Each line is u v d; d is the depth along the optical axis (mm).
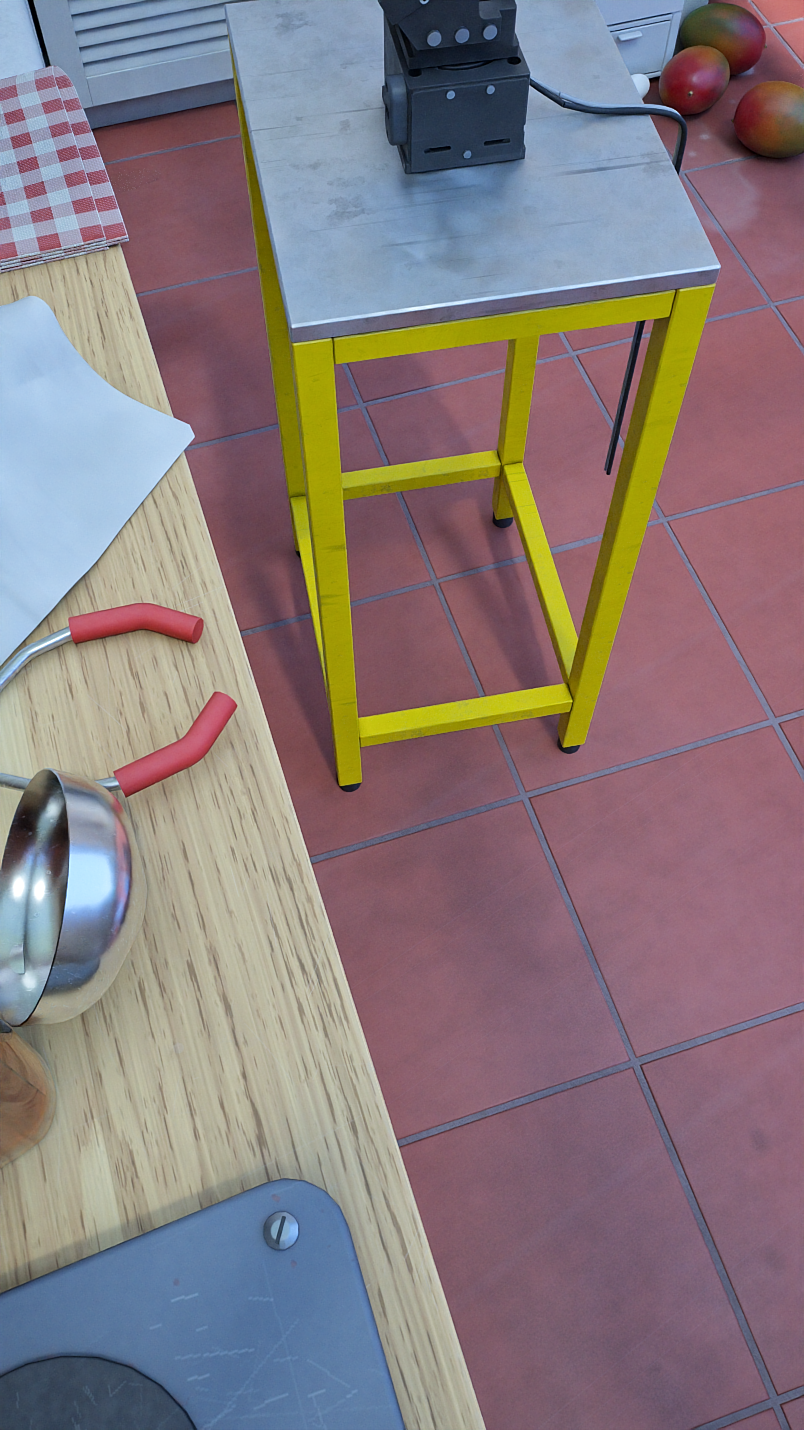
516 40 818
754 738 1459
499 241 830
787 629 1536
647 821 1406
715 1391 1119
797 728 1465
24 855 432
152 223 1931
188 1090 403
